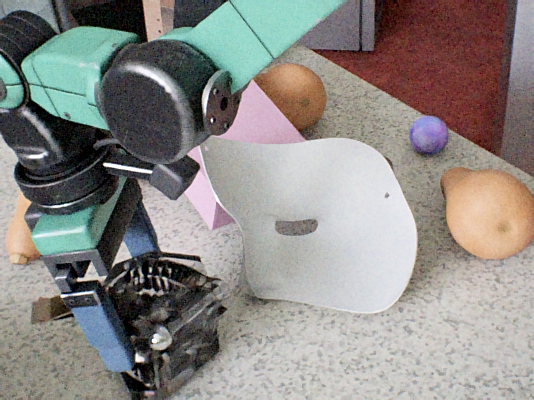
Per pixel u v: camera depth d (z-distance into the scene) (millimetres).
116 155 447
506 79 1374
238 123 685
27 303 602
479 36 2884
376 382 519
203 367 537
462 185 602
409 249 581
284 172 652
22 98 410
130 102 360
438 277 605
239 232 667
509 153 1333
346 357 539
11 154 798
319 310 580
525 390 507
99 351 478
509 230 589
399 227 601
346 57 2782
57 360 549
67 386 528
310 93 775
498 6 3130
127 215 487
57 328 577
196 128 355
